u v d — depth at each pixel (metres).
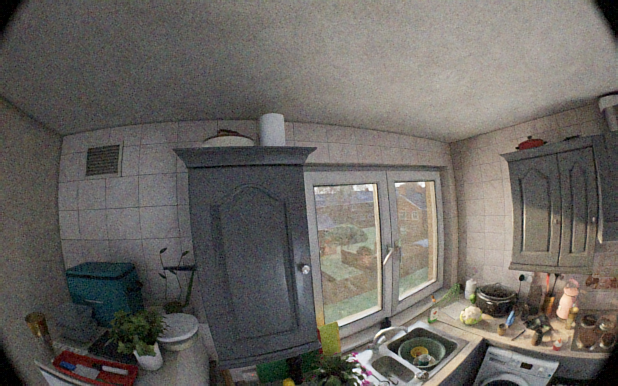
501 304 0.916
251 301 0.629
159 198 0.807
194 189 0.598
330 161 1.158
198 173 0.606
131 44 0.322
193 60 0.481
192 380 0.422
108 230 0.681
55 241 0.485
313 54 0.546
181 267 0.704
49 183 0.473
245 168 0.667
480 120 1.050
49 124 0.410
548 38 0.206
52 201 0.495
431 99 0.839
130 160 0.757
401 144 1.403
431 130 1.317
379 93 0.809
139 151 0.779
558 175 0.608
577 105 0.440
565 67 0.262
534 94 0.564
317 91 0.782
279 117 0.796
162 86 0.560
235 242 0.633
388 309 1.335
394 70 0.629
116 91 0.481
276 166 0.711
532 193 0.800
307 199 1.168
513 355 0.542
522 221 0.874
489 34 0.338
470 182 1.519
